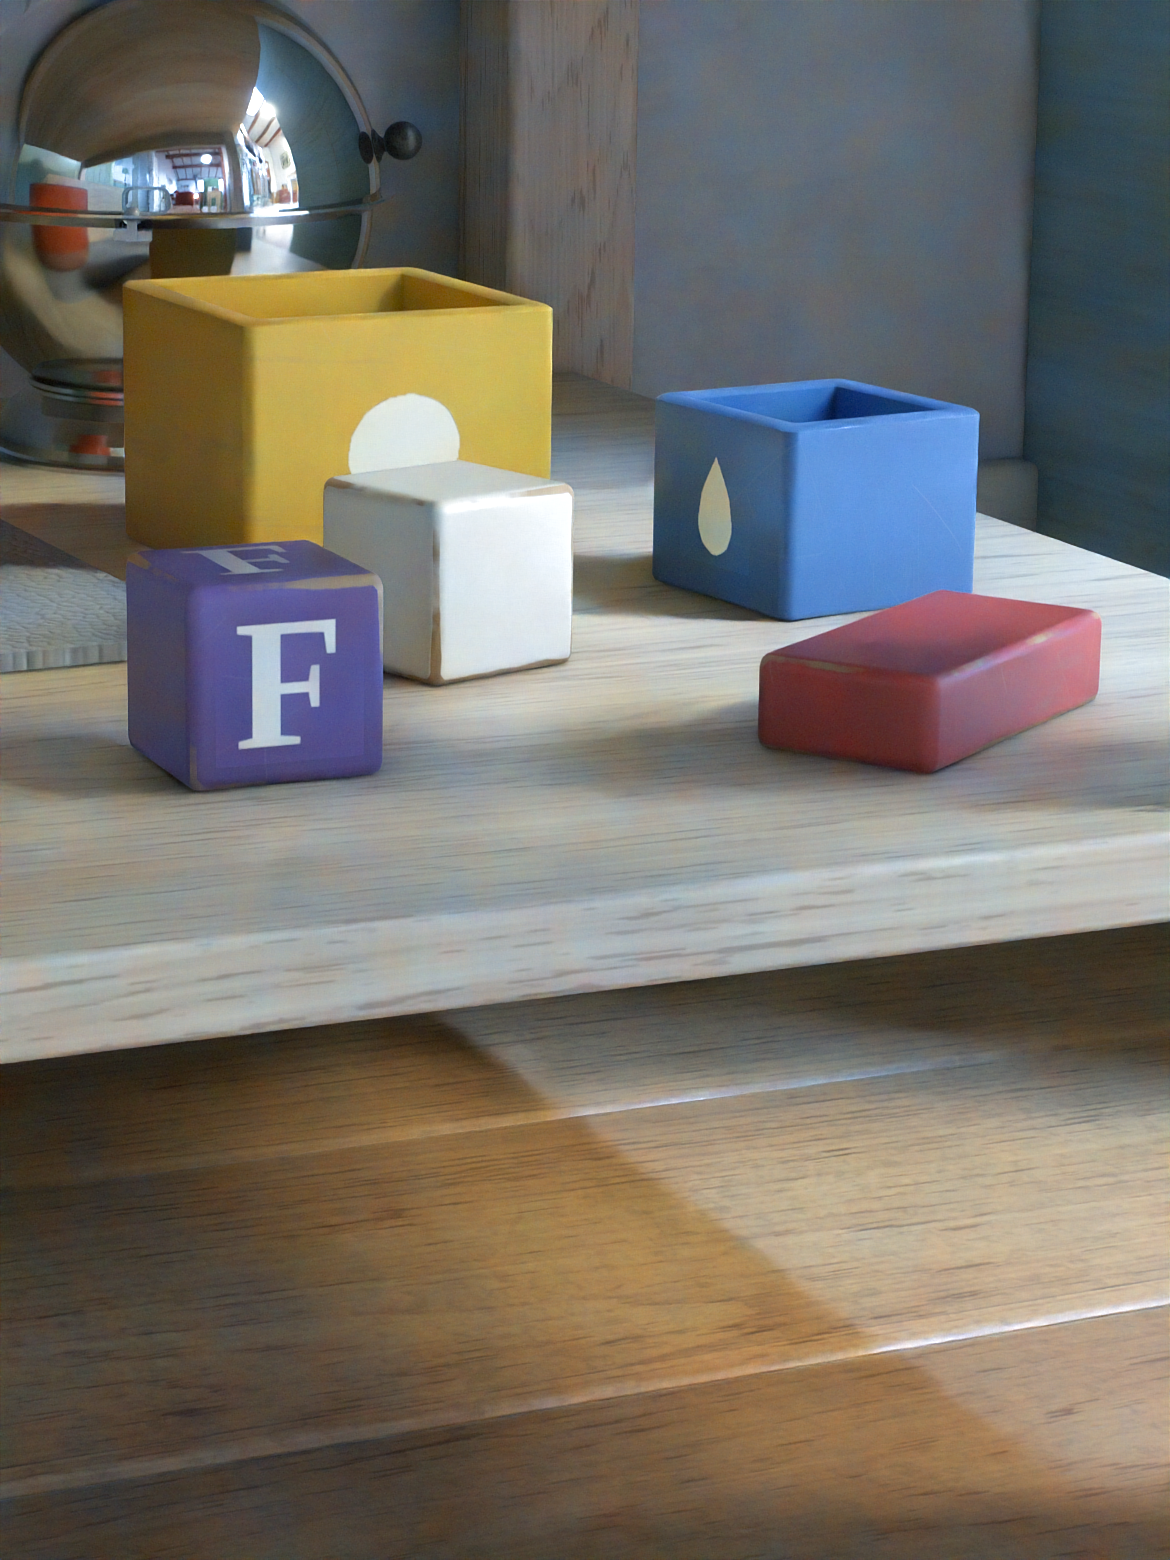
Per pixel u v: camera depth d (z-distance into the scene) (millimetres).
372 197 1106
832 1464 880
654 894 707
